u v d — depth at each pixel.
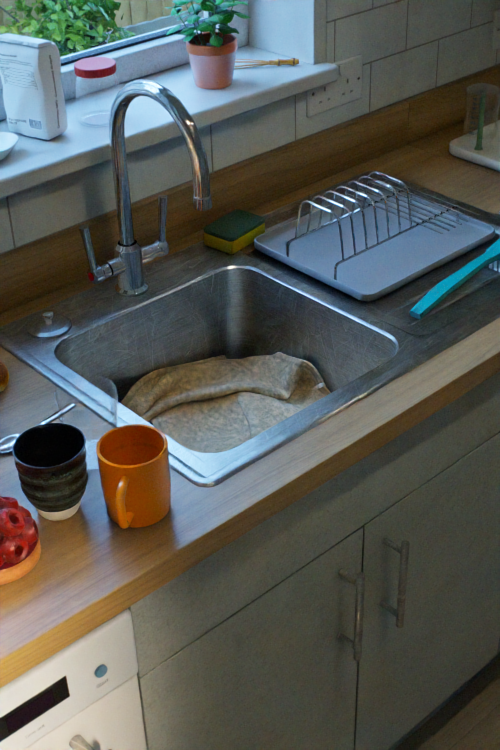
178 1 1.785
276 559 1.416
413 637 1.790
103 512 1.293
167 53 1.939
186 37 1.815
